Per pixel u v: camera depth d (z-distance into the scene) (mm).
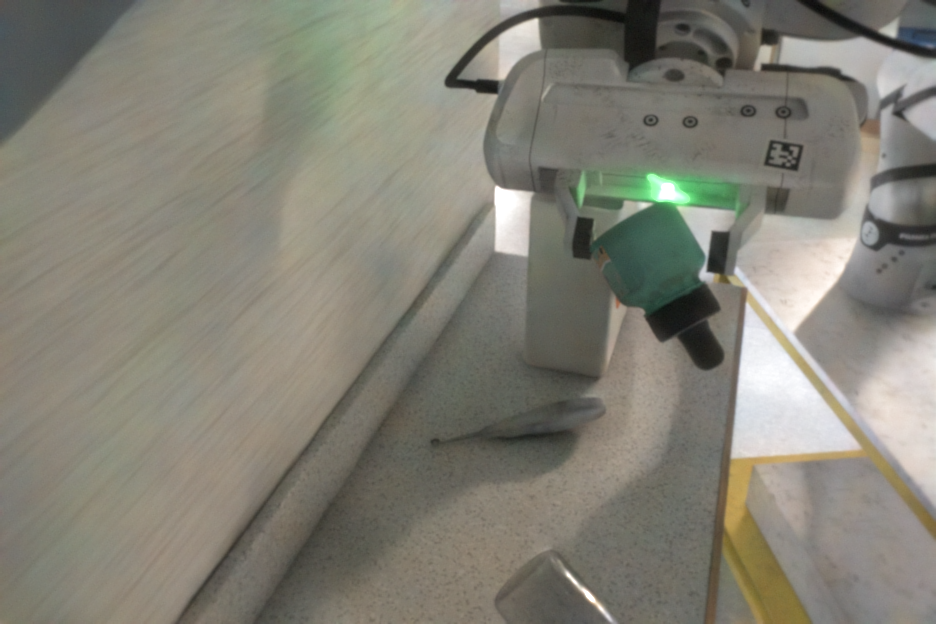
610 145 498
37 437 467
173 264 557
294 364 744
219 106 578
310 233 734
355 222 819
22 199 431
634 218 457
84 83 458
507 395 977
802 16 572
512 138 511
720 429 929
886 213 1448
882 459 1195
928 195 1408
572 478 862
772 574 1668
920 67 1361
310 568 762
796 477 1746
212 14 555
